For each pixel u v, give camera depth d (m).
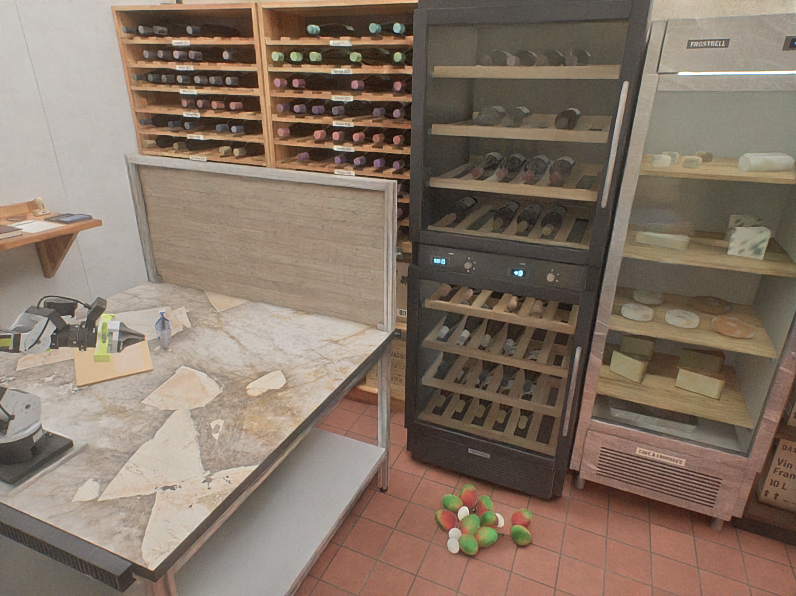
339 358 1.710
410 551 1.905
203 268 2.193
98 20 2.456
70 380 1.569
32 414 1.207
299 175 1.805
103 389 1.526
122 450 1.281
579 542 1.960
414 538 1.958
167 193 2.123
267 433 1.346
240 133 2.536
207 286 2.221
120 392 1.512
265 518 1.743
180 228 2.163
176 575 1.548
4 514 1.104
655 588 1.796
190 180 2.050
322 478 1.917
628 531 2.014
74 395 1.497
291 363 1.676
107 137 2.583
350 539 1.950
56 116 2.349
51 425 1.370
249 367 1.649
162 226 2.201
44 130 2.312
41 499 1.137
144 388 1.532
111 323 1.330
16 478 1.163
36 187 2.319
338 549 1.909
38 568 1.573
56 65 2.317
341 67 2.129
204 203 2.063
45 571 1.564
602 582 1.810
